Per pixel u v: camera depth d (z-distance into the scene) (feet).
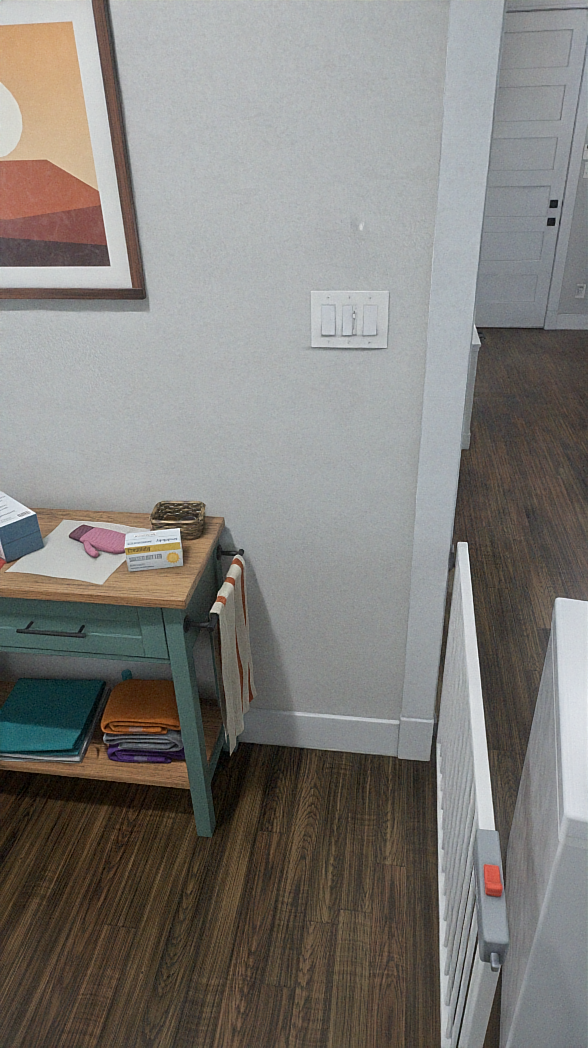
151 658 5.311
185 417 5.560
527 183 19.530
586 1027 4.066
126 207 4.746
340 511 5.791
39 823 6.502
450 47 4.042
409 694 6.619
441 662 8.294
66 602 5.138
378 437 5.407
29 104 4.541
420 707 6.682
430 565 5.854
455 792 5.223
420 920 5.613
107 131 4.555
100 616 5.159
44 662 7.211
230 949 5.455
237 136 4.493
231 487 5.826
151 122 4.524
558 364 18.280
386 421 5.331
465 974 3.897
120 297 5.068
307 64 4.240
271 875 5.986
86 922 5.673
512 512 11.428
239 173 4.602
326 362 5.165
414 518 5.723
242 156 4.548
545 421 14.843
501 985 5.174
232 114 4.434
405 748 6.955
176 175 4.664
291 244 4.780
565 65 18.088
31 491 6.142
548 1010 4.092
